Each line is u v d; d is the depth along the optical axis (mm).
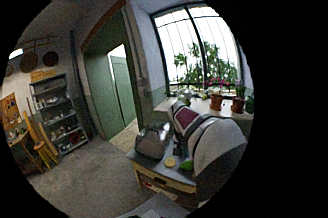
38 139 1098
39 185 420
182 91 686
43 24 624
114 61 1902
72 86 1838
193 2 248
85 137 1869
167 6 468
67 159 1282
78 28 1254
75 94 1916
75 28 1380
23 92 882
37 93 989
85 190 681
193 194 248
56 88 1419
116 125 2054
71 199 468
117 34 956
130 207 463
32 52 846
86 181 843
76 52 1634
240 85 218
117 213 384
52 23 784
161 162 390
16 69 621
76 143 1716
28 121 970
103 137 1993
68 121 1793
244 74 214
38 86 1179
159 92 808
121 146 1620
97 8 682
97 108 1654
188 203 271
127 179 883
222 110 364
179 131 218
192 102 655
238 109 236
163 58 855
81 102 1957
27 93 971
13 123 624
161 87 848
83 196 575
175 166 331
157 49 782
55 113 1540
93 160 1299
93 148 1646
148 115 776
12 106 629
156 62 748
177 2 355
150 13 647
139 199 559
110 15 609
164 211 163
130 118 2528
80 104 2035
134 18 492
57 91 1558
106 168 1113
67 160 1253
